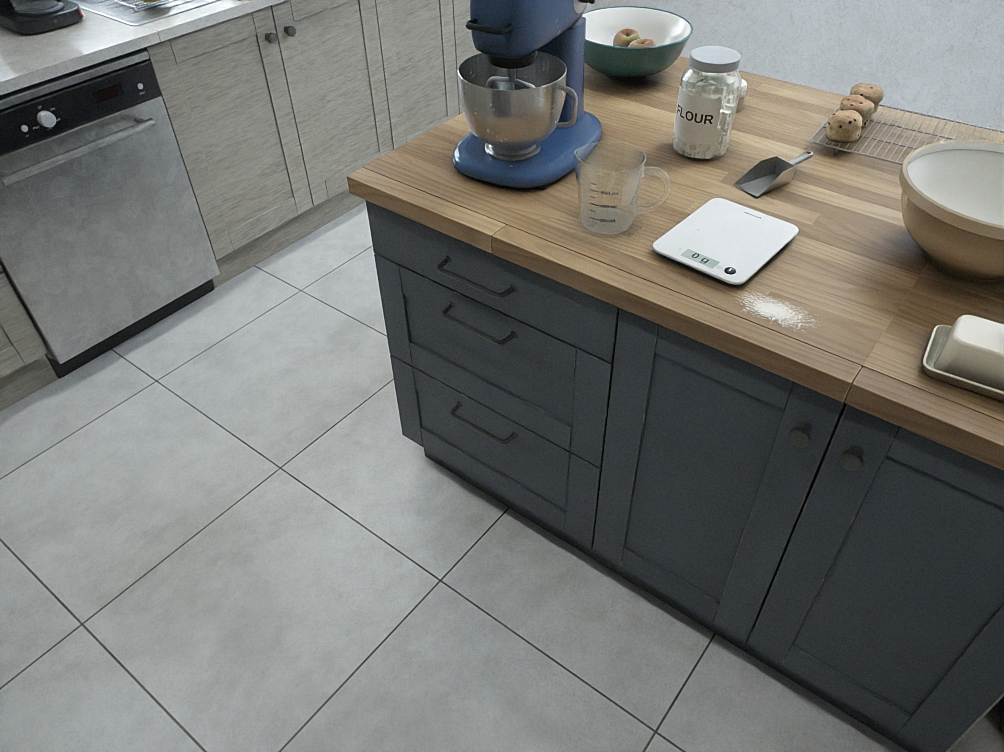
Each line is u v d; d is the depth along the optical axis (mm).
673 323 1178
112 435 2230
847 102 1553
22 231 2057
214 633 1762
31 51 2021
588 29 1866
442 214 1379
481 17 1278
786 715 1605
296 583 1856
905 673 1330
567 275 1264
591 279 1234
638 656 1706
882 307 1159
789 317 1144
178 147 2324
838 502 1198
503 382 1598
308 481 2092
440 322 1619
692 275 1228
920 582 1194
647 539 1590
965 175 1281
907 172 1181
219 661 1711
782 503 1276
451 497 2044
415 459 2145
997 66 2643
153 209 2340
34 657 1724
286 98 2587
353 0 2651
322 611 1800
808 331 1120
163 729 1602
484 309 1487
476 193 1432
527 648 1724
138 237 2338
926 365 1033
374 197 1474
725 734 1578
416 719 1610
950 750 1392
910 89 2850
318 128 2760
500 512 2005
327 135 2807
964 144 1260
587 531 1705
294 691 1658
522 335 1459
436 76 3144
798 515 1276
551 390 1510
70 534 1973
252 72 2449
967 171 1277
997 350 989
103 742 1584
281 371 2427
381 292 1685
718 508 1395
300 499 2046
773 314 1150
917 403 1007
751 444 1255
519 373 1545
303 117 2677
